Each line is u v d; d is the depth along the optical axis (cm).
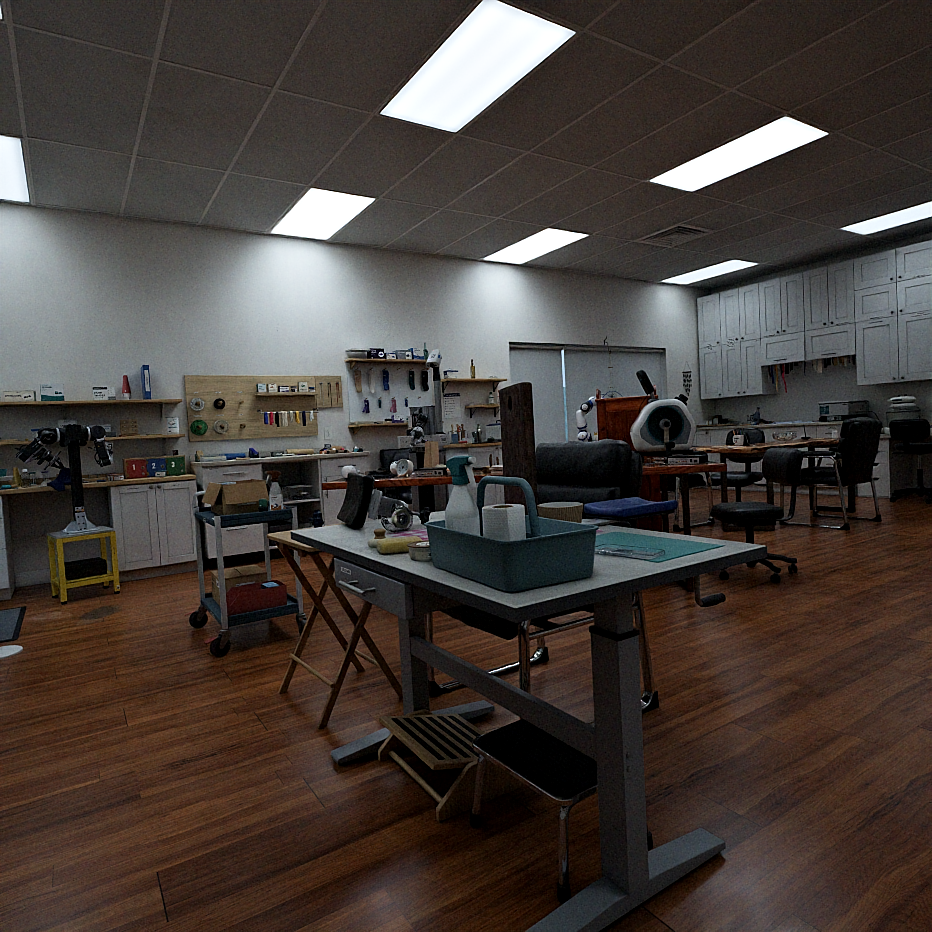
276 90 354.1
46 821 174.8
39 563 501.9
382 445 663.9
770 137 448.0
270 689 260.0
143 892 144.6
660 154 467.7
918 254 695.0
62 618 391.6
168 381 552.0
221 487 328.8
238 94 356.8
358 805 174.2
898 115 426.7
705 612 331.4
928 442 678.4
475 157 455.6
